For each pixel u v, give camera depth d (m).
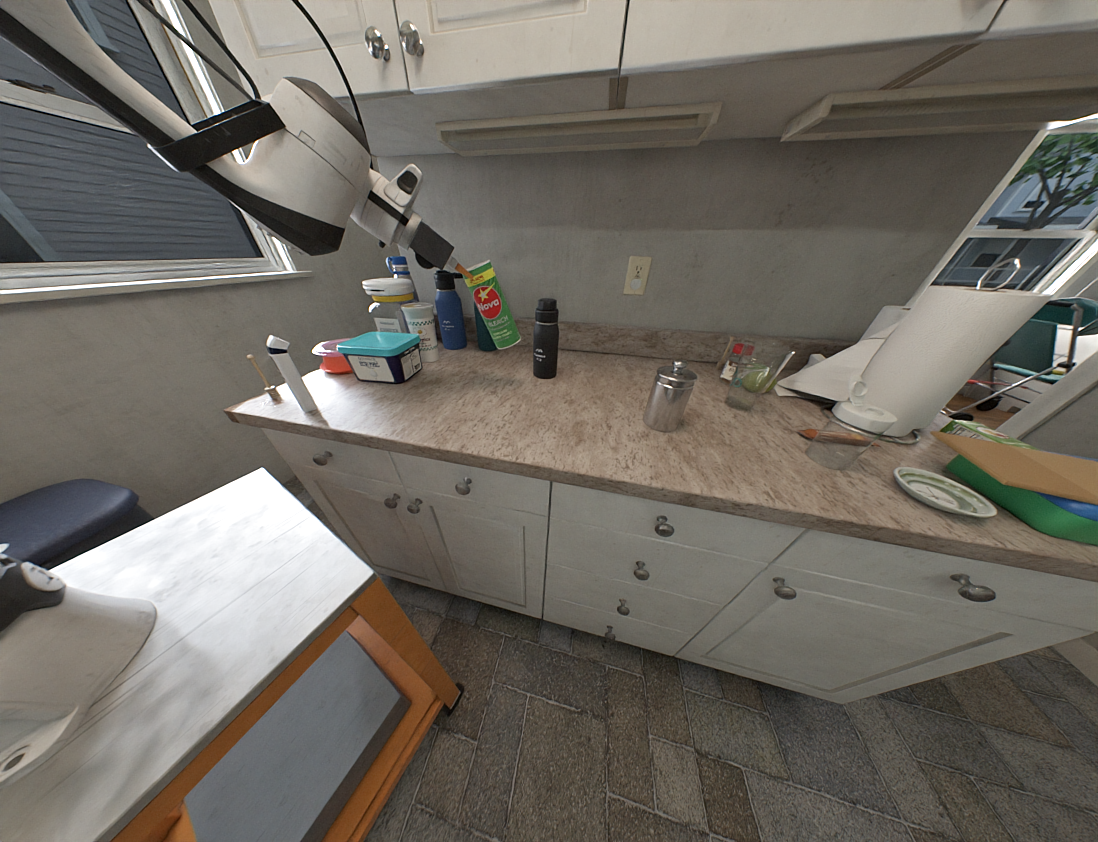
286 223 0.301
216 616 0.304
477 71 0.431
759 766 0.716
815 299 0.765
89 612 0.259
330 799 0.494
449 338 0.923
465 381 0.729
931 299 0.454
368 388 0.683
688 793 0.678
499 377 0.756
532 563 0.703
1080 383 0.961
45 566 0.632
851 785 0.693
